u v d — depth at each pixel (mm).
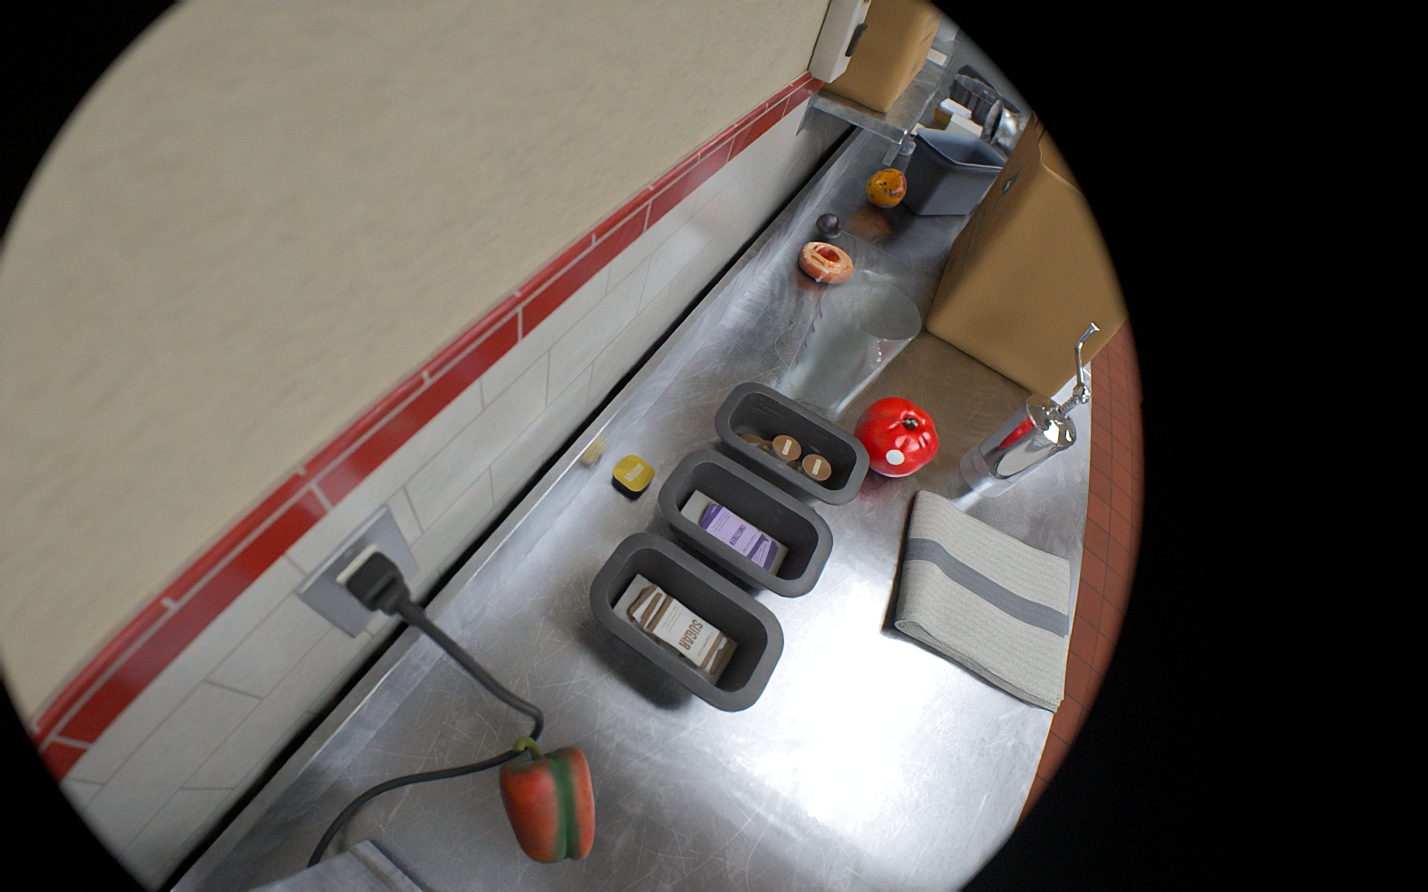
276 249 161
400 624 449
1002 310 682
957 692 489
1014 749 455
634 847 414
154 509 174
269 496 217
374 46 146
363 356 226
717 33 317
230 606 240
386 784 423
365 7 135
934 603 521
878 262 871
